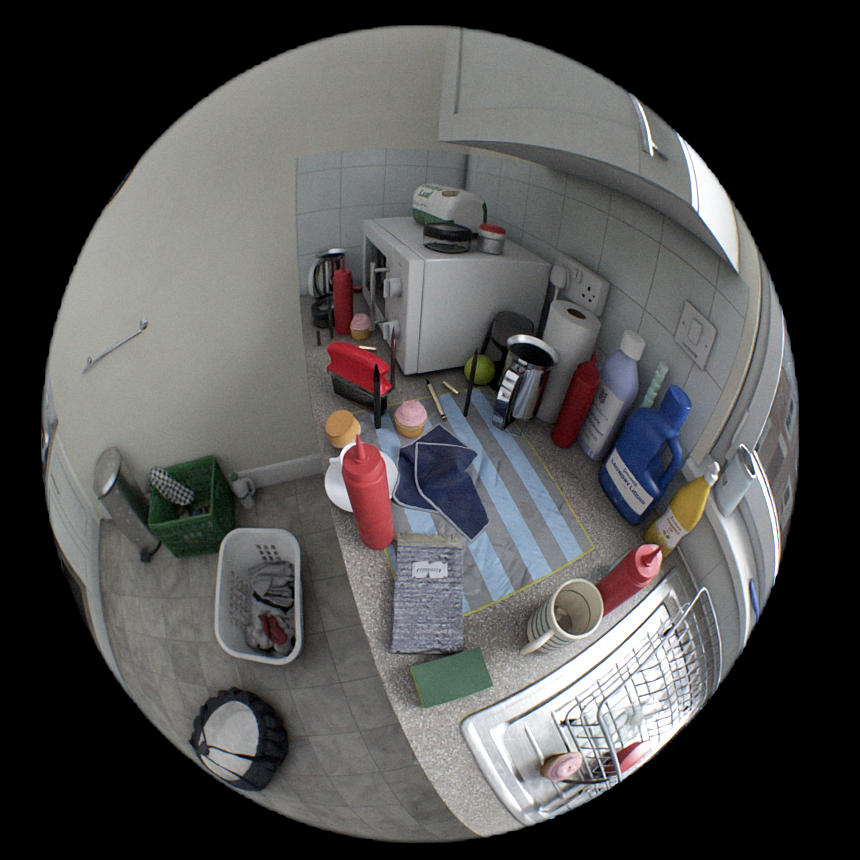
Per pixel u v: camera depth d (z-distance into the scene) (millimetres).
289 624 1059
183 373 1038
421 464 585
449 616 405
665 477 445
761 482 271
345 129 688
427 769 248
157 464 1225
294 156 699
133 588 984
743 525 324
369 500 391
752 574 233
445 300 653
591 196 505
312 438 1539
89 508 983
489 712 314
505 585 454
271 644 973
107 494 822
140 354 869
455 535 507
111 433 961
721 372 337
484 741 280
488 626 410
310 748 741
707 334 344
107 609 749
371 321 777
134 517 1022
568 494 573
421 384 755
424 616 404
